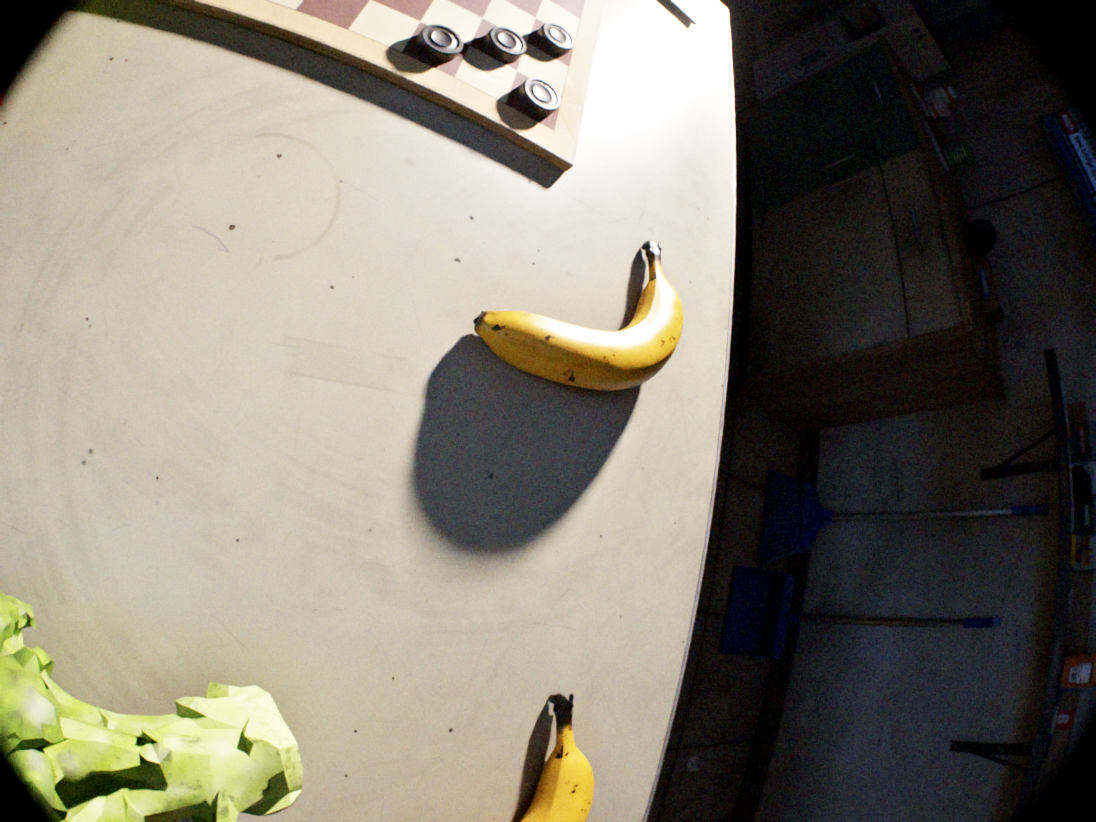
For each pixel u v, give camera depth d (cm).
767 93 201.2
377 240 27.9
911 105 122.2
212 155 23.0
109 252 19.7
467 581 28.1
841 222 141.3
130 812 10.9
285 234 25.0
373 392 26.8
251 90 24.3
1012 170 124.2
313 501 24.4
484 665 27.8
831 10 178.1
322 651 23.3
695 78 49.3
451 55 30.1
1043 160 112.2
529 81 33.1
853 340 128.5
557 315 33.8
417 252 29.1
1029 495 105.1
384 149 28.7
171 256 21.6
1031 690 84.9
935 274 110.2
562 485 32.2
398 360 27.7
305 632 23.1
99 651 17.2
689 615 36.6
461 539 28.3
